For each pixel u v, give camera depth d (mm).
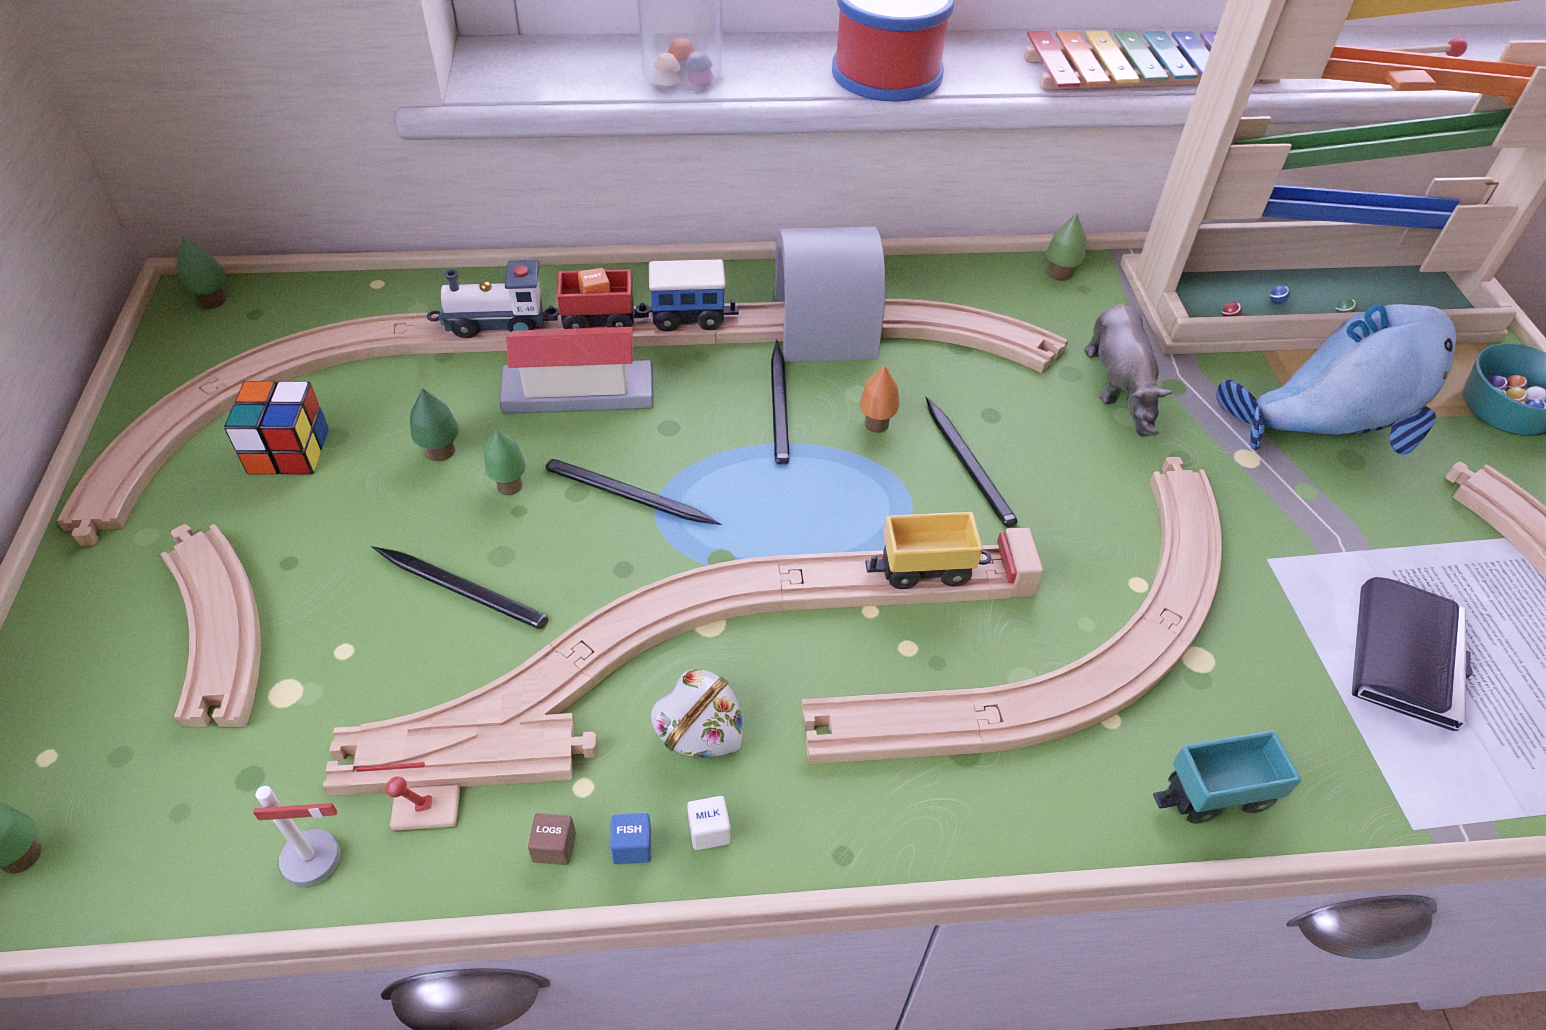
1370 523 813
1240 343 930
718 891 615
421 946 588
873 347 907
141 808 637
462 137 906
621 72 944
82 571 747
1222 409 890
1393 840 648
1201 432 872
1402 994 897
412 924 587
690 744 649
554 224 999
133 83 867
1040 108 933
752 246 996
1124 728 692
